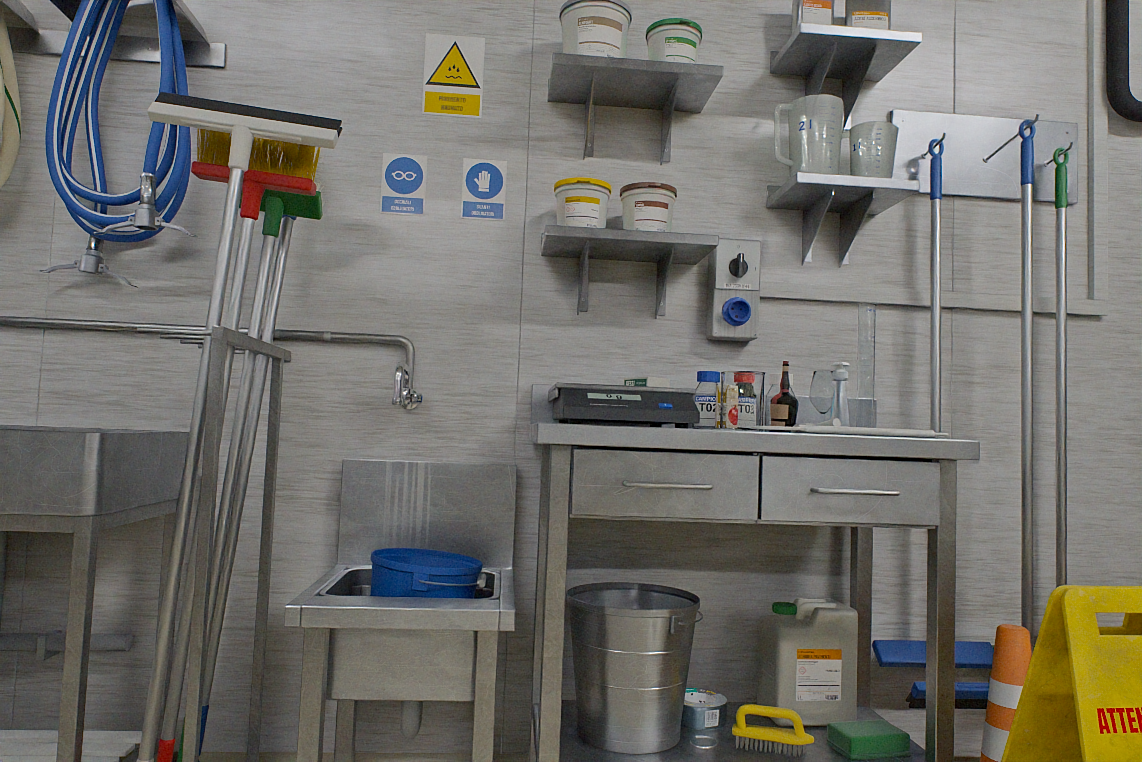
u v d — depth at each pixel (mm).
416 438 1949
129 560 1875
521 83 2024
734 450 1527
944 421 2066
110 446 1454
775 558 2007
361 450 1936
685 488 1493
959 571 2046
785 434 1536
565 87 1936
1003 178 2104
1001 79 2137
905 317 2074
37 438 1410
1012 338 2096
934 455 1559
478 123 2009
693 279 2032
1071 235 2128
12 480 1402
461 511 1908
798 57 1986
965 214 2105
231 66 1964
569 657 1948
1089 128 2144
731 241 1975
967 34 2137
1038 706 1354
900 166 2081
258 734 1802
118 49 1932
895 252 2083
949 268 2093
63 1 1800
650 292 2020
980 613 2044
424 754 1905
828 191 1899
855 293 2044
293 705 1887
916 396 2064
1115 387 2112
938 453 1560
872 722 1680
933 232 2008
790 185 1882
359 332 1952
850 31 1874
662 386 1796
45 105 1921
